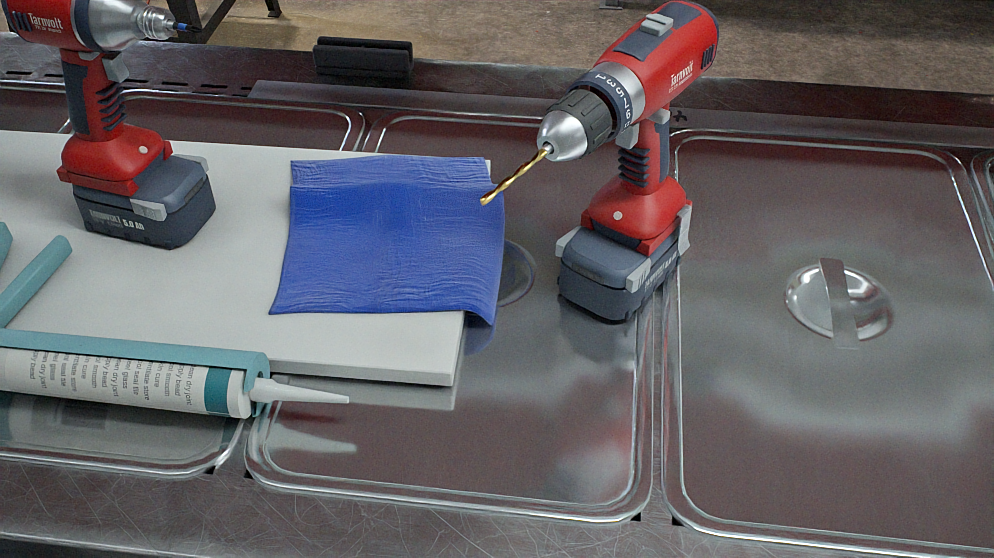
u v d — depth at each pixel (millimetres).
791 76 3242
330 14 3588
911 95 1121
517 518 702
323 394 745
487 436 755
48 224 915
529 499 708
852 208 964
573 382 796
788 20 3533
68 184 961
